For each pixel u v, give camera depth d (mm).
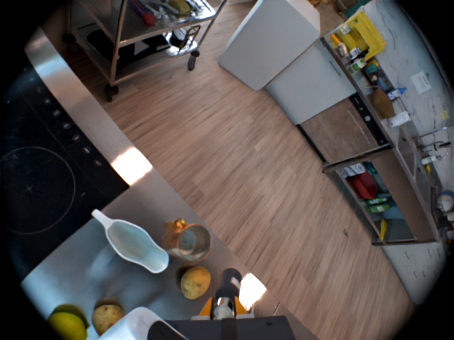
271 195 1965
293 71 2004
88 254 465
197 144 1703
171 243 534
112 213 519
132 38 999
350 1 4963
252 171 1926
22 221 404
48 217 437
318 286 1961
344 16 5035
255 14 1551
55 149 481
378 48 1670
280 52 1785
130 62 1321
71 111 528
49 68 519
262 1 1458
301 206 2135
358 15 1597
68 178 482
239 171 1849
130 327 82
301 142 2436
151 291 512
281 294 1717
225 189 1722
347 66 1671
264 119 2212
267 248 1775
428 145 2076
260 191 1909
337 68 1746
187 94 1790
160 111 1614
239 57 1937
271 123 2252
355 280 2292
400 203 2077
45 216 434
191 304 552
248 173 1895
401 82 1963
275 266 1765
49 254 418
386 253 2803
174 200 612
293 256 1899
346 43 1802
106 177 530
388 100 1829
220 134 1854
